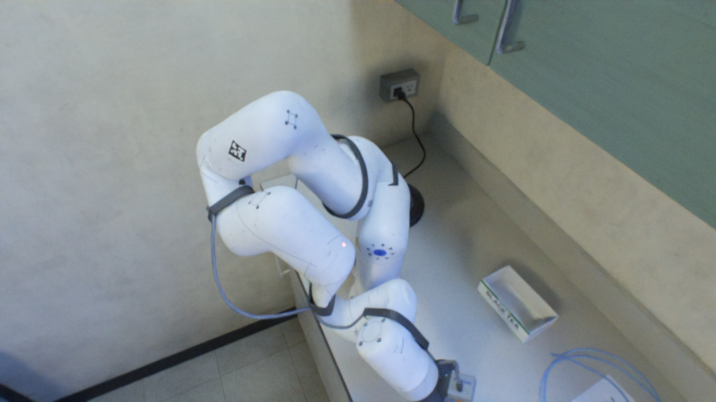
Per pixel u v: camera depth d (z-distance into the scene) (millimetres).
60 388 1479
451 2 589
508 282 947
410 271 974
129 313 1356
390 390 782
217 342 1722
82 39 761
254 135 486
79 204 996
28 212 953
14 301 1116
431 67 1176
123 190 1022
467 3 558
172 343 1588
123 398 1614
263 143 490
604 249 863
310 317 1297
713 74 323
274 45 929
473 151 1159
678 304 747
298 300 1515
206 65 894
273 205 490
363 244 687
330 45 989
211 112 977
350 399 782
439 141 1313
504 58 526
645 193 741
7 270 1038
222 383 1657
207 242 1281
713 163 342
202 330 1615
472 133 1167
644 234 768
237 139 500
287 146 507
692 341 744
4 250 995
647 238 765
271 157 511
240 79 950
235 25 861
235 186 572
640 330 821
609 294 865
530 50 483
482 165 1140
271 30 902
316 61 1003
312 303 635
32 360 1311
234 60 913
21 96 782
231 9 836
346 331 650
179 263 1292
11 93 772
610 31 388
